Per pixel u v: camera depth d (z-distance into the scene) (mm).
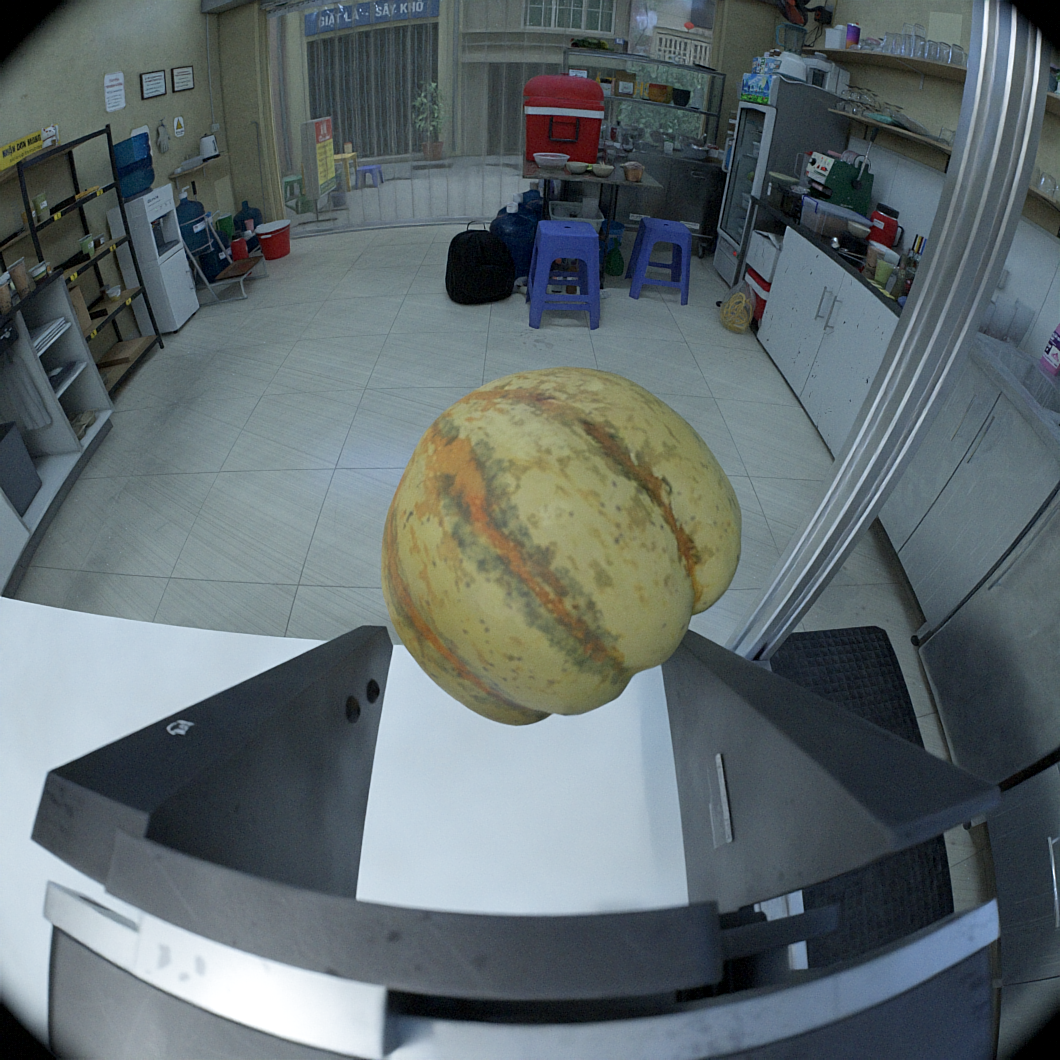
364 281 2918
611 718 395
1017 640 881
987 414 996
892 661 1327
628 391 113
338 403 2036
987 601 1013
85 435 1753
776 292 2284
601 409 107
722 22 2333
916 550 1344
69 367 1569
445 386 2124
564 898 300
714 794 84
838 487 276
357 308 2646
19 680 344
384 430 1922
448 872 310
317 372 2199
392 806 339
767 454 1938
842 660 1335
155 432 1919
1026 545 843
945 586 1196
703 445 128
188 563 1467
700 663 101
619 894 302
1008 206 116
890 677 1290
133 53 1358
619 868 316
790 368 2237
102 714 347
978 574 1054
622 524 95
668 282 2729
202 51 2012
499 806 346
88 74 1114
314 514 1631
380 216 4022
